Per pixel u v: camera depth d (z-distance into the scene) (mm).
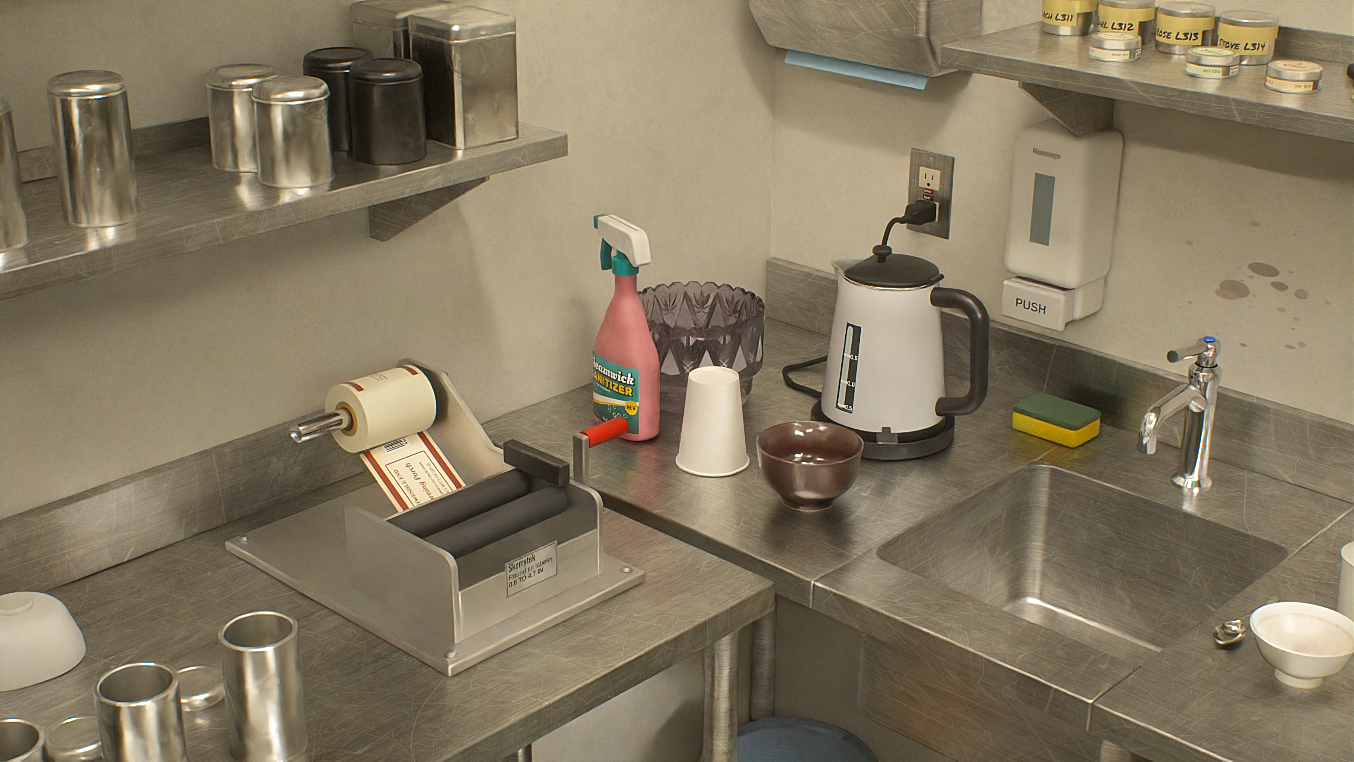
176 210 1660
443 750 1607
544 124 2238
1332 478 2094
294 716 1581
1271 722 1658
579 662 1747
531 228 2270
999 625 1820
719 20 2424
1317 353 2086
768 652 2801
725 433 2130
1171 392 2039
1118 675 1732
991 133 2314
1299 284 2078
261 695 1554
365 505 2036
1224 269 2139
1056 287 2214
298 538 1959
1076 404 2272
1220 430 2179
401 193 1786
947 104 2349
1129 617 2160
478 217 2199
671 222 2463
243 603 1850
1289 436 2117
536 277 2300
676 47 2376
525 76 2193
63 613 1735
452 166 1826
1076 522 2176
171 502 1953
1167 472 2162
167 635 1789
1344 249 2029
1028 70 1966
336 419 1928
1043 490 2193
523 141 1900
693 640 1821
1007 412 2328
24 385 1809
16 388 1803
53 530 1854
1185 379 2198
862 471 2158
